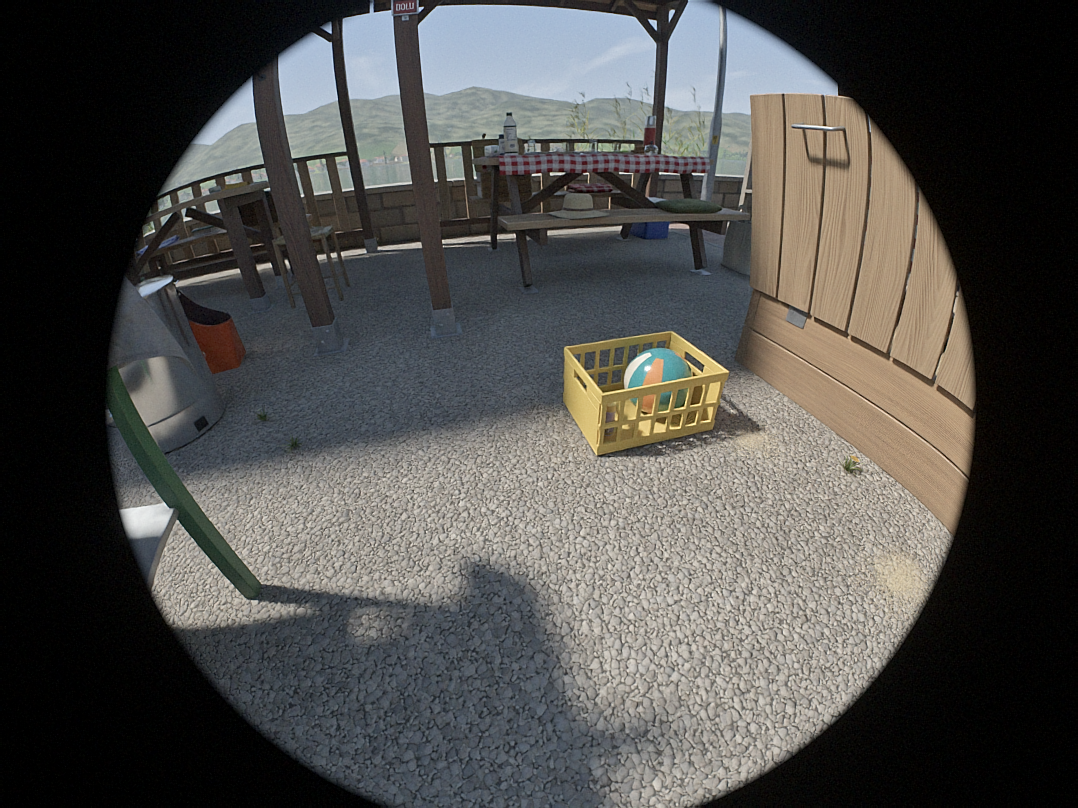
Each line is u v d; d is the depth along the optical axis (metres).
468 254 3.233
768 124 0.983
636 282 2.470
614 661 0.645
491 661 0.650
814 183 0.934
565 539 0.868
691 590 0.752
